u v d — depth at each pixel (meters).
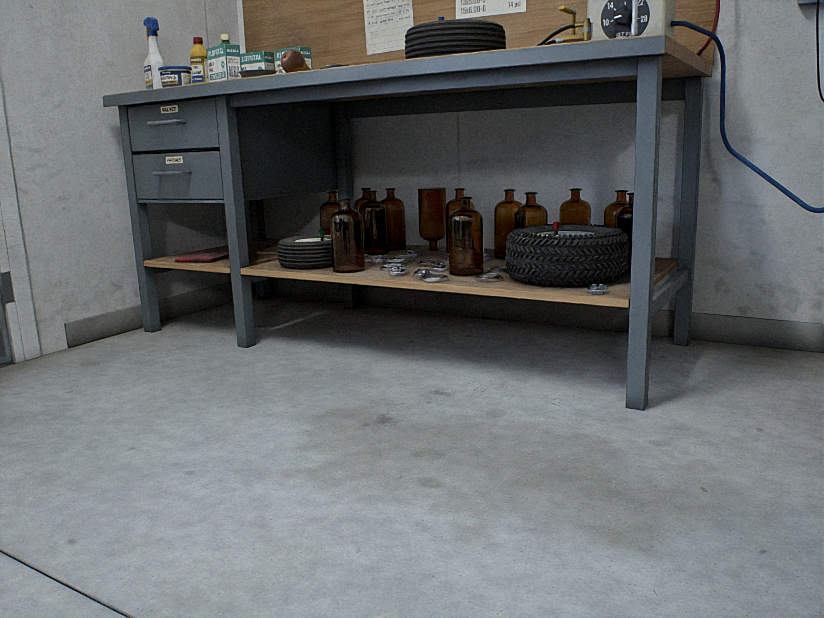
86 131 2.350
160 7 2.558
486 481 1.330
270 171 2.375
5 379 2.039
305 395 1.833
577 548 1.096
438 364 2.059
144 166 2.364
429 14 2.431
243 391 1.876
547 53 1.539
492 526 1.171
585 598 0.972
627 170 2.223
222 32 2.833
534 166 2.380
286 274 2.133
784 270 2.049
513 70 1.647
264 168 2.348
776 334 2.087
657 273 1.917
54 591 1.019
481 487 1.307
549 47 1.534
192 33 2.700
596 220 2.310
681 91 2.016
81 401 1.835
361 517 1.214
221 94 2.113
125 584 1.035
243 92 2.077
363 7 2.558
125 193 2.510
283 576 1.048
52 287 2.296
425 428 1.593
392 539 1.141
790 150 1.972
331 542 1.138
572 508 1.219
